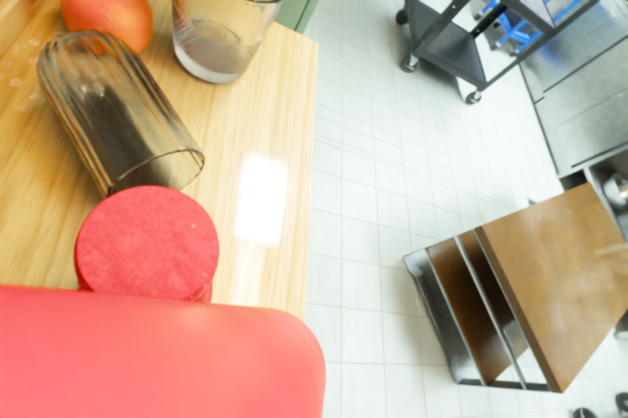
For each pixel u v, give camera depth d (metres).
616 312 1.365
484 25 2.367
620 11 2.421
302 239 0.275
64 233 0.198
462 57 2.197
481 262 1.500
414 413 1.225
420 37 1.941
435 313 1.425
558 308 1.170
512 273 1.117
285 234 0.269
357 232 1.430
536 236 1.286
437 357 1.375
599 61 2.498
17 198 0.193
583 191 1.686
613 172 2.591
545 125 2.864
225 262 0.237
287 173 0.294
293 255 0.265
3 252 0.181
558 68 2.798
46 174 0.205
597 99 2.456
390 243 1.496
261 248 0.255
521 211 1.304
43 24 0.241
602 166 2.520
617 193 2.303
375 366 1.225
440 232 1.689
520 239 1.223
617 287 1.457
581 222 1.532
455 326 1.490
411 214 1.637
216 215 0.248
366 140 1.691
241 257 0.244
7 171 0.196
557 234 1.375
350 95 1.773
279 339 0.068
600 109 2.422
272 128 0.305
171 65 0.280
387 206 1.578
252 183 0.273
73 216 0.203
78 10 0.215
